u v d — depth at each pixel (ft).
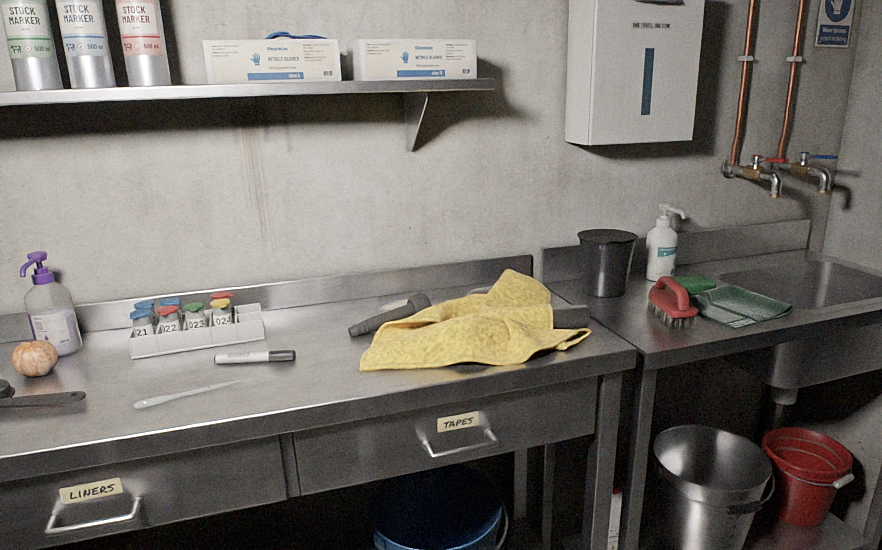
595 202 4.699
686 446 5.357
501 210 4.460
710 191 5.029
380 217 4.179
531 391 3.278
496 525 3.979
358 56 3.353
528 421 3.336
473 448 3.100
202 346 3.462
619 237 4.434
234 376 3.121
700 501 4.507
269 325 3.801
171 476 2.762
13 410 2.801
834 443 5.349
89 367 3.248
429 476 4.561
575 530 5.722
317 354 3.367
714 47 4.629
